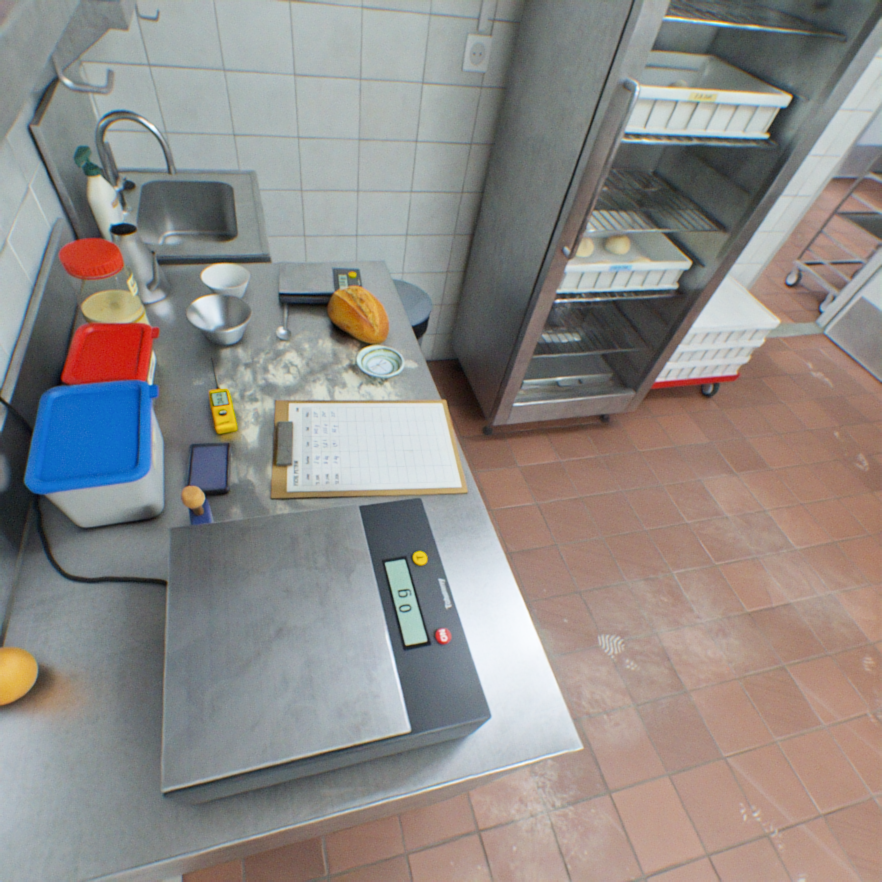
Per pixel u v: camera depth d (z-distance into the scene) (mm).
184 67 1357
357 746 472
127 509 669
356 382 927
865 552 2004
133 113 1098
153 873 637
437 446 845
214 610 523
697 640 1687
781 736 1525
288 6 1307
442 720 494
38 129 905
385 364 954
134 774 522
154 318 974
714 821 1365
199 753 444
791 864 1323
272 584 548
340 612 537
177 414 831
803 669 1666
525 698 614
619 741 1464
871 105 1906
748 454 2278
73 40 869
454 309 2219
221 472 755
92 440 644
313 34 1363
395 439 844
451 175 1749
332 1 1319
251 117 1480
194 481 740
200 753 444
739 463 2235
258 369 919
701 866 1298
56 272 897
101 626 609
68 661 581
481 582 704
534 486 2021
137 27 1272
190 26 1294
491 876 1238
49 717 544
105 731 542
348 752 469
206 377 891
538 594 1727
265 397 877
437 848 1259
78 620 610
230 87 1413
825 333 2981
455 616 562
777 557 1938
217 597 532
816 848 1352
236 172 1432
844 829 1388
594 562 1833
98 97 1364
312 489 762
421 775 551
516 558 1805
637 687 1567
